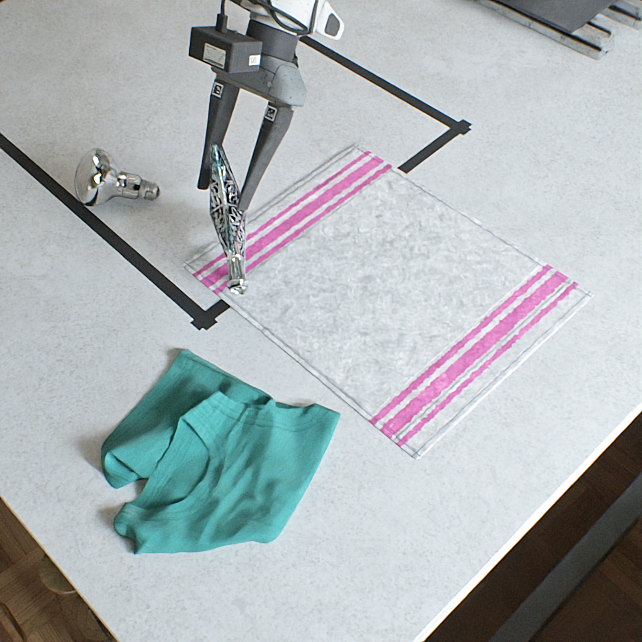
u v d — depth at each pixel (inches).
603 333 40.69
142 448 37.23
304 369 40.41
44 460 38.24
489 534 35.01
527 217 45.46
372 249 44.60
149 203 47.68
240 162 49.29
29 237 46.62
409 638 32.70
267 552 35.08
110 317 42.95
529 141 48.99
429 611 33.27
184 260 44.98
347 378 39.87
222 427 38.26
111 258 45.35
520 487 36.18
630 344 40.23
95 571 35.00
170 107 52.62
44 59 56.33
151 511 36.11
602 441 37.27
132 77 54.64
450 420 38.22
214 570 34.74
